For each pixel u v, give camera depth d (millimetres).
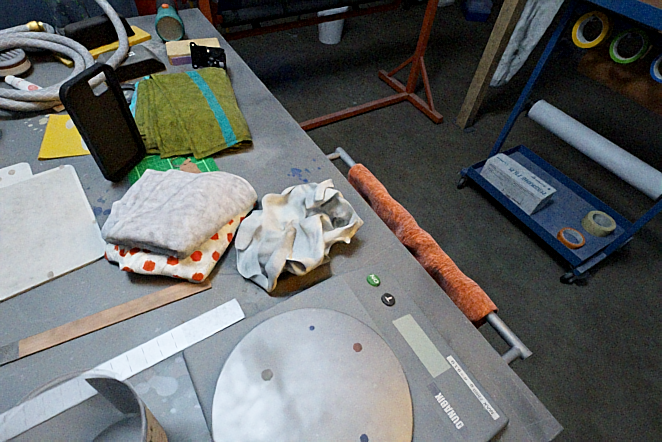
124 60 734
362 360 358
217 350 368
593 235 1593
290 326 376
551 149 2158
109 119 524
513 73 2006
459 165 2019
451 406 352
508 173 1656
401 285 456
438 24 3203
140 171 582
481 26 3228
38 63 773
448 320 453
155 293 450
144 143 602
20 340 405
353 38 2937
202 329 426
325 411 327
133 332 421
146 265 439
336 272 488
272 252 423
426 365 378
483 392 378
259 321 390
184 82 647
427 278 490
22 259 467
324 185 512
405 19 3232
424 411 343
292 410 326
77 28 758
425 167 1993
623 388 1297
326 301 409
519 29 1810
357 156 2019
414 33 3060
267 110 713
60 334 411
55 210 520
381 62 2712
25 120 651
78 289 451
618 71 1303
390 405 333
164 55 825
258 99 735
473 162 2042
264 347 361
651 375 1332
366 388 342
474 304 501
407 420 326
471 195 1875
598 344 1397
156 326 427
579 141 1516
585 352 1374
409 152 2067
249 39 2825
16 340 407
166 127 596
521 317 1452
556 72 2765
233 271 480
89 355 402
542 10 1778
